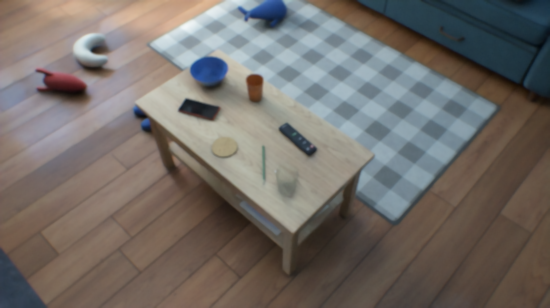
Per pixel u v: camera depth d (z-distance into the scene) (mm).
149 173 2136
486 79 2560
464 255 1910
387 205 2044
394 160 2197
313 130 1755
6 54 2620
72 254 1883
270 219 1635
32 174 2121
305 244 1928
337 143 1718
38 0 2938
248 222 1987
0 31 2744
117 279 1822
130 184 2097
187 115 1791
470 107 2418
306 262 1879
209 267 1859
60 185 2086
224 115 1794
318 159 1671
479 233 1974
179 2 2950
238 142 1713
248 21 2832
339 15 2894
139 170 2145
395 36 2776
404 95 2464
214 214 2008
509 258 1905
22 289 1780
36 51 2640
